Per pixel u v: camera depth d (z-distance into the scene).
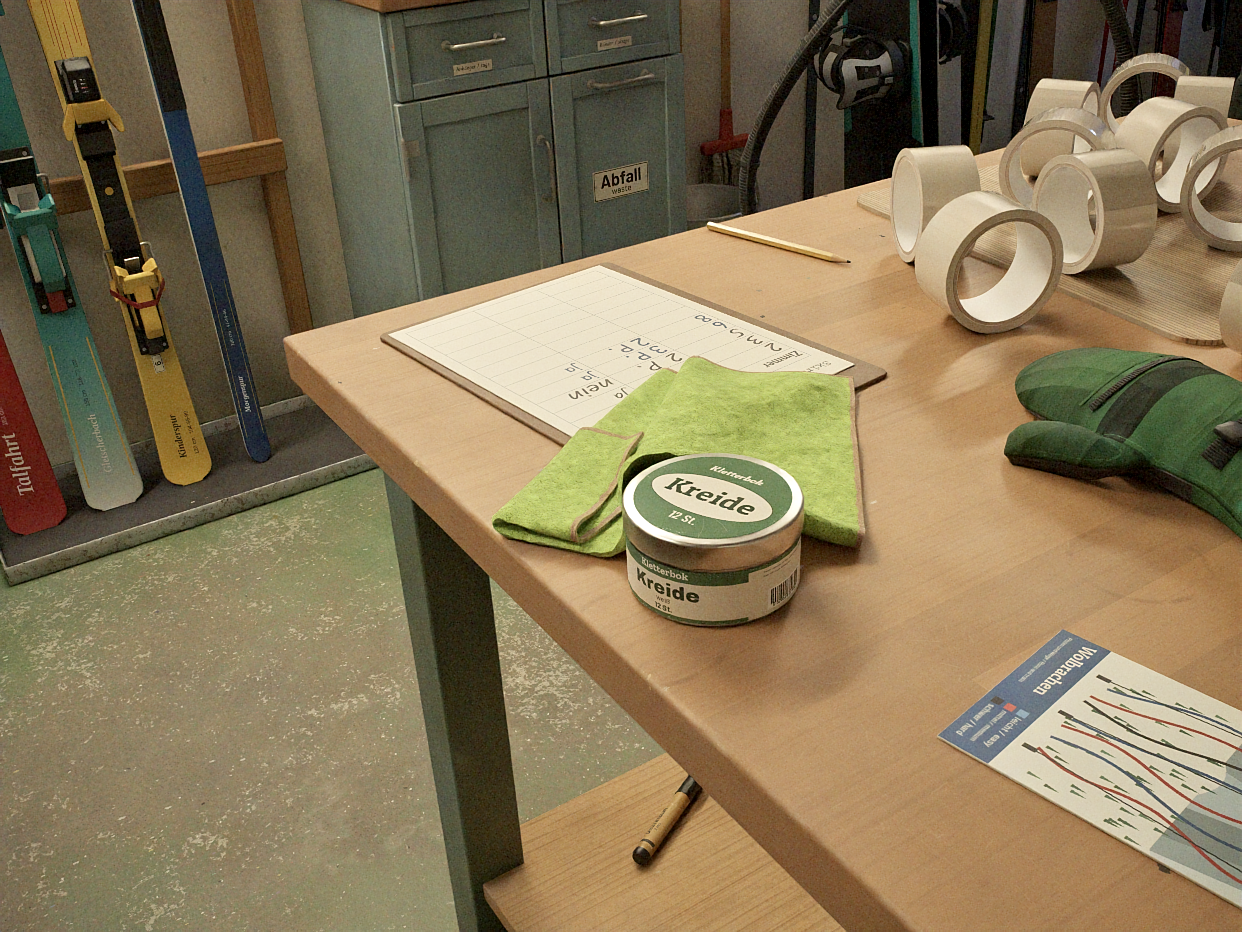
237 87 2.311
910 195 1.053
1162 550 0.644
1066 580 0.624
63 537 2.143
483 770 1.129
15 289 2.238
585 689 1.734
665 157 2.429
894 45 2.686
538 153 2.260
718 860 1.203
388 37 2.035
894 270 1.019
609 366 0.869
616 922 1.143
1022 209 0.853
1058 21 3.467
